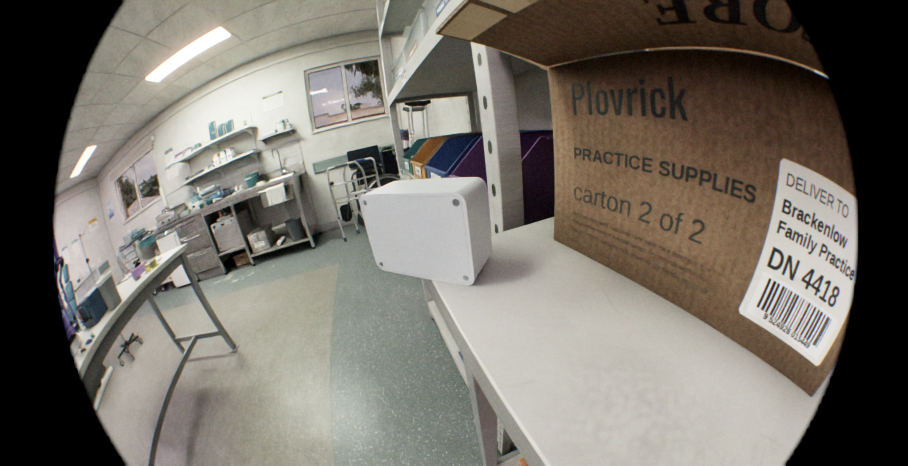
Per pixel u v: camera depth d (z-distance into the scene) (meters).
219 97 1.907
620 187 0.138
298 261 2.340
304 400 0.871
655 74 0.087
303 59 2.250
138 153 1.311
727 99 0.054
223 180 2.312
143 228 1.625
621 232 0.146
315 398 0.891
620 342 0.103
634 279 0.142
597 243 0.169
